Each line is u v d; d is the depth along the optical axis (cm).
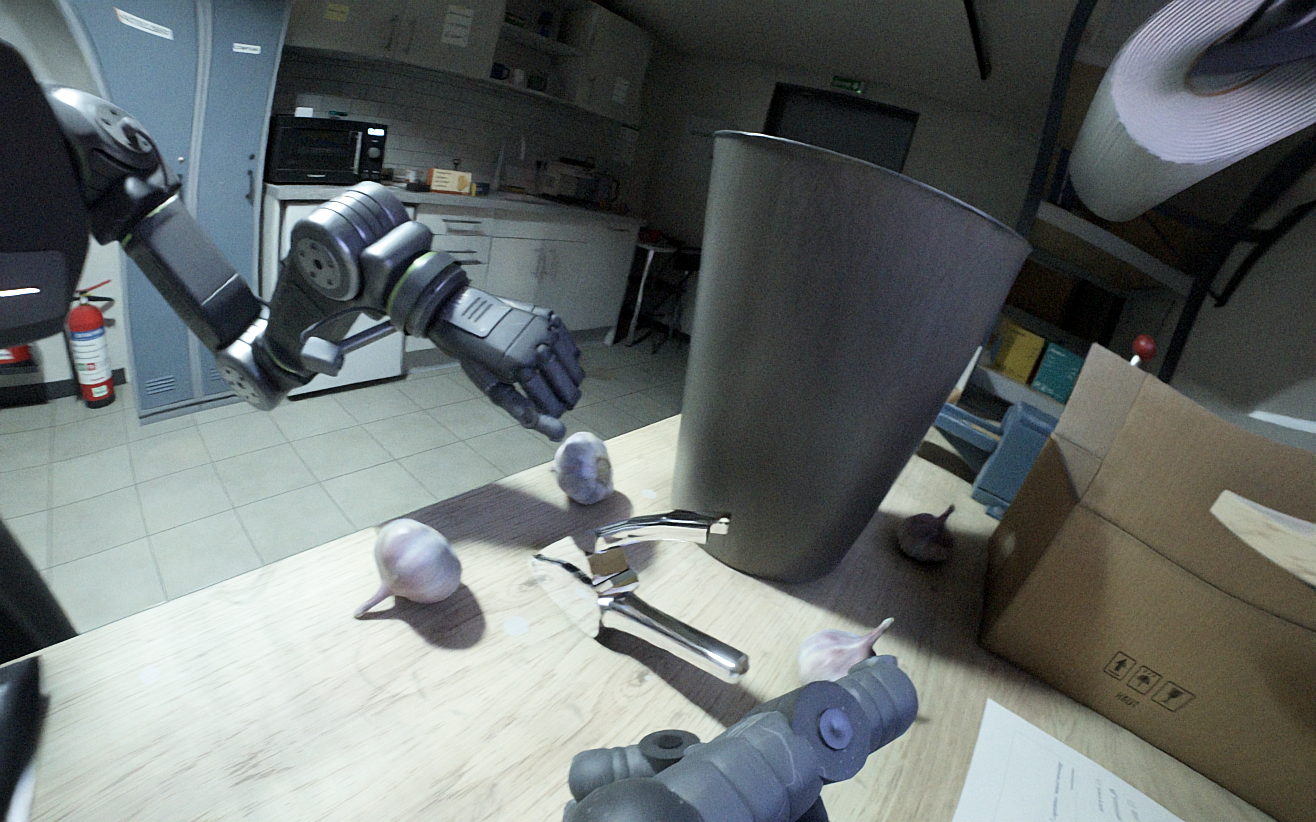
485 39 209.4
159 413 159.4
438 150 252.6
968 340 31.5
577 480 40.3
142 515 120.9
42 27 112.7
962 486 66.7
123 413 155.9
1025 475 58.5
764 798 5.2
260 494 148.3
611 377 310.4
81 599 89.6
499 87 236.1
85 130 30.6
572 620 31.6
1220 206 78.6
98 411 150.7
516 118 278.8
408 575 26.5
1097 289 200.7
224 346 46.8
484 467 196.2
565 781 22.3
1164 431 25.5
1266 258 59.7
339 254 30.3
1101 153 52.2
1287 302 52.3
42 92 27.5
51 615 46.2
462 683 25.7
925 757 27.0
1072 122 115.5
